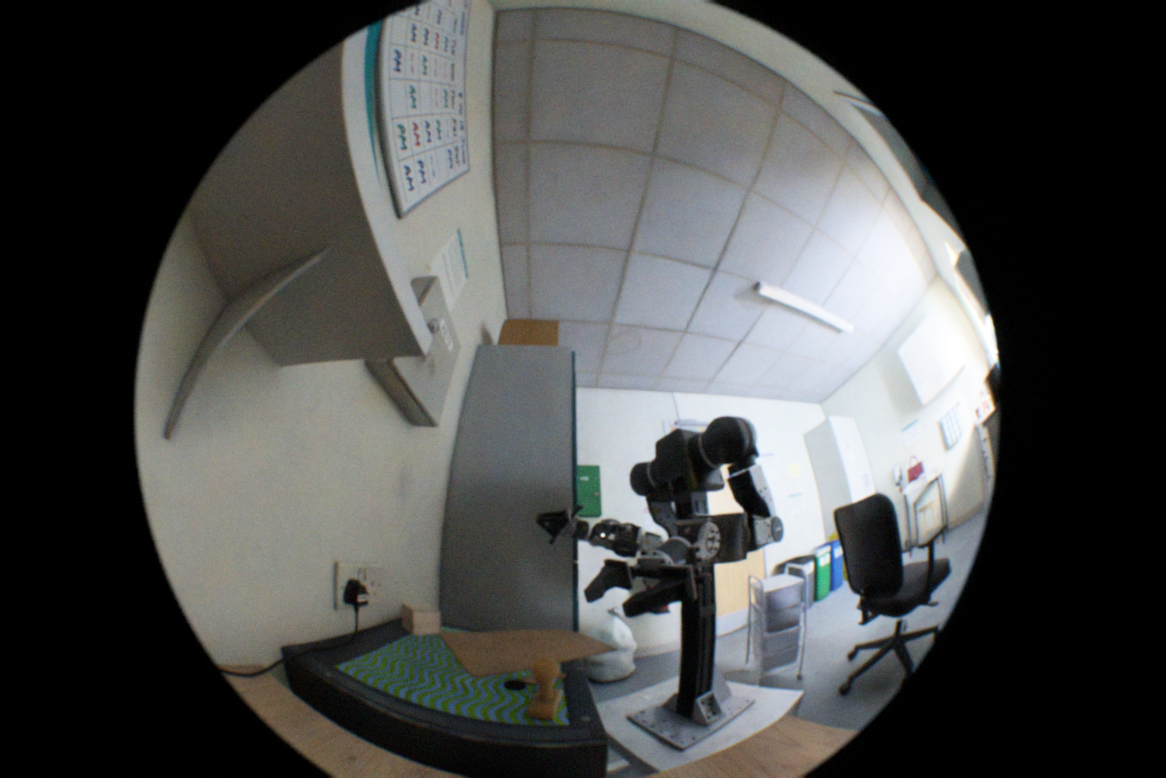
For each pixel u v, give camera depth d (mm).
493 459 889
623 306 1721
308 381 252
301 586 179
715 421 498
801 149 490
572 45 301
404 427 554
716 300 1599
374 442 431
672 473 590
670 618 1587
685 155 790
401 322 172
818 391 2522
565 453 920
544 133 751
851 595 954
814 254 1060
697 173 863
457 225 705
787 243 1071
